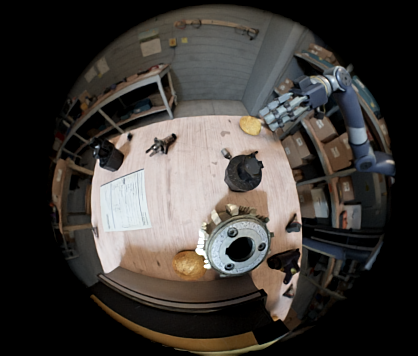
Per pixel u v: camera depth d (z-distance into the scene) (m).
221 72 0.906
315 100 0.086
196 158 0.195
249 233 0.102
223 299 0.076
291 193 0.206
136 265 0.107
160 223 0.150
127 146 0.179
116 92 0.356
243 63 0.736
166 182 0.173
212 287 0.108
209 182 0.186
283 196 0.200
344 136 0.292
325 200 0.547
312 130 0.575
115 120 0.775
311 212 0.690
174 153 0.192
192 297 0.078
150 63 0.452
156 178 0.172
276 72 0.563
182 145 0.199
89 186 0.376
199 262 0.119
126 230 0.129
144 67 0.465
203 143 0.207
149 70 0.449
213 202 0.176
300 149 0.802
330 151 0.462
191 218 0.163
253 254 0.094
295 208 0.197
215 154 0.204
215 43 0.408
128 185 0.156
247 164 0.124
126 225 0.132
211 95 1.362
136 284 0.067
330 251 0.152
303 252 0.674
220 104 1.419
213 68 0.822
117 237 0.117
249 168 0.122
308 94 0.084
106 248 0.094
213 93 1.322
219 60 0.690
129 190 0.154
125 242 0.119
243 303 0.060
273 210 0.188
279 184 0.207
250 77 0.975
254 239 0.100
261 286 0.129
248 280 0.117
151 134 0.197
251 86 1.063
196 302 0.065
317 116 0.126
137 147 0.183
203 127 0.221
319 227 0.296
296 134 0.812
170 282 0.107
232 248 0.127
